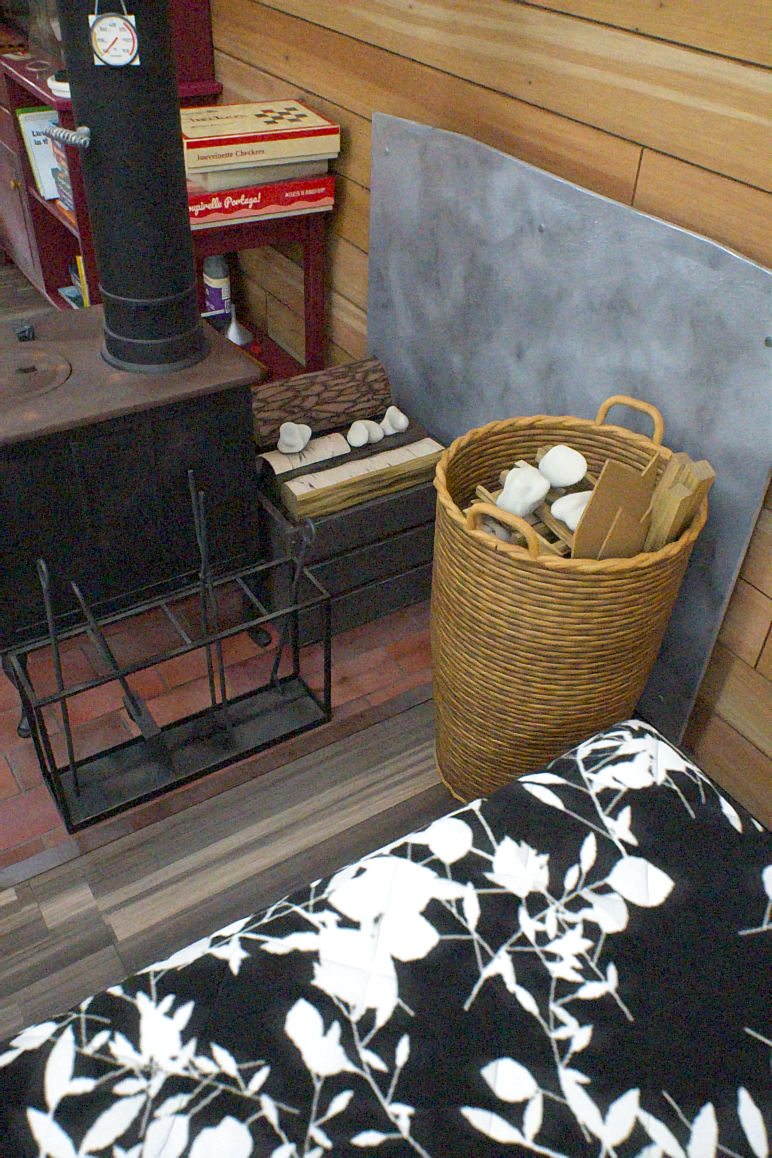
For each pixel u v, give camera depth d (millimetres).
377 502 1865
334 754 1785
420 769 1765
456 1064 744
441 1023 768
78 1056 734
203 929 1506
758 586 1527
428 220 1887
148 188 1420
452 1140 702
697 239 1364
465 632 1433
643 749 976
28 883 1558
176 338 1575
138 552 1690
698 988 798
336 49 2037
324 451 1906
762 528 1483
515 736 1506
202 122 2043
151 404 1523
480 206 1739
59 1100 711
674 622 1656
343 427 2148
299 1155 691
